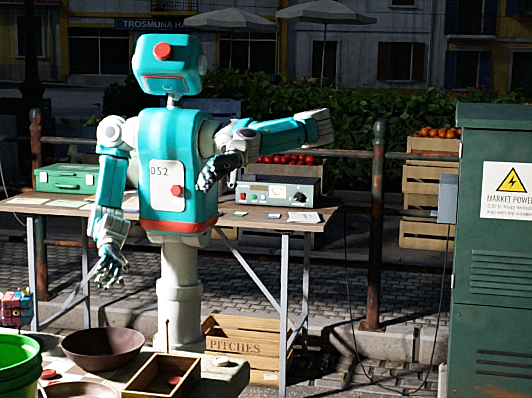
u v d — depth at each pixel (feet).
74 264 15.930
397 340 12.314
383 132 11.953
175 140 6.272
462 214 9.569
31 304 5.952
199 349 6.782
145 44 6.147
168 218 6.494
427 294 14.376
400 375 11.769
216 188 6.671
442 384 10.501
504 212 9.457
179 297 6.641
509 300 9.626
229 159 5.255
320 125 5.866
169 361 5.536
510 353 9.745
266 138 5.553
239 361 5.817
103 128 6.520
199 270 15.658
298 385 11.356
